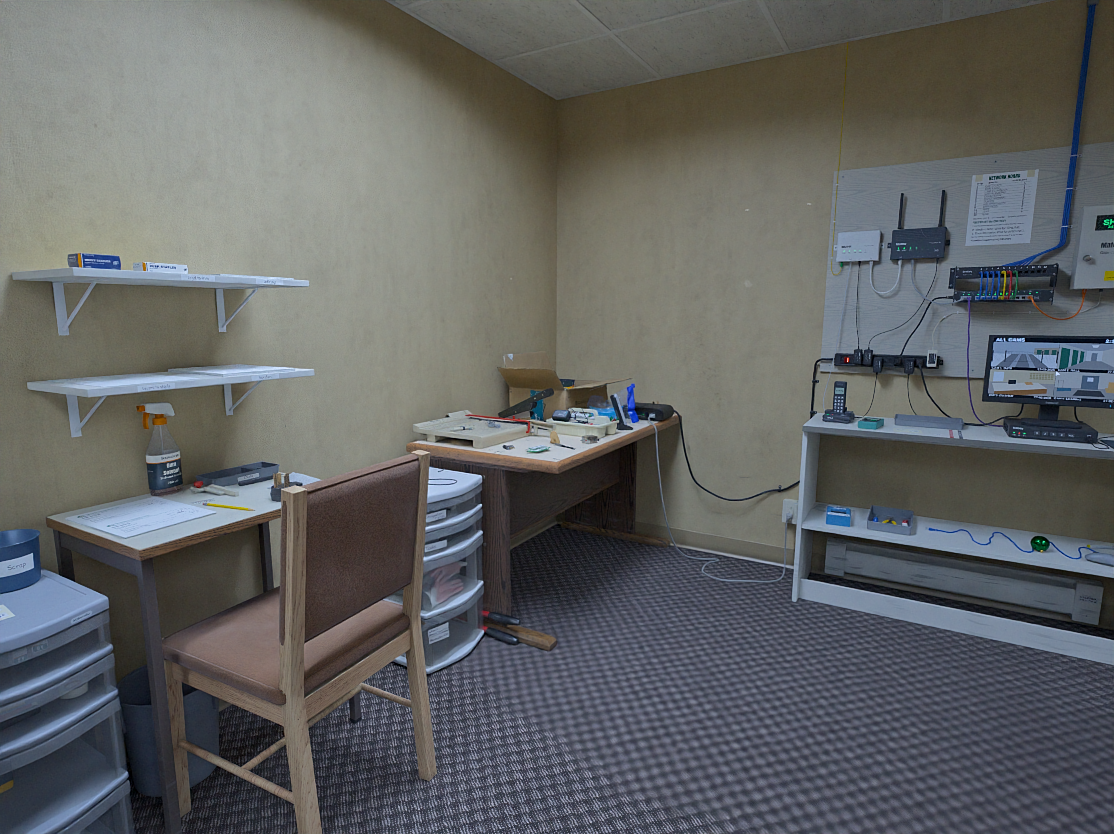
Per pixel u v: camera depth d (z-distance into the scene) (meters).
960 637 2.497
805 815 1.607
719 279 3.174
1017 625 2.434
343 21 2.234
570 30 2.646
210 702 1.723
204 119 1.845
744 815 1.607
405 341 2.633
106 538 1.432
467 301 2.963
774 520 3.201
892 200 2.731
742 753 1.835
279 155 2.063
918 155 2.676
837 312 2.902
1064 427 2.330
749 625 2.594
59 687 1.366
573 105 3.445
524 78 3.173
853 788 1.699
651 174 3.277
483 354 3.105
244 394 2.027
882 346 2.828
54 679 1.261
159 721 1.440
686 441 3.383
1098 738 1.900
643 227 3.339
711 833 1.551
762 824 1.579
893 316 2.790
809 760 1.806
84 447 1.649
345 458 2.408
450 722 1.975
